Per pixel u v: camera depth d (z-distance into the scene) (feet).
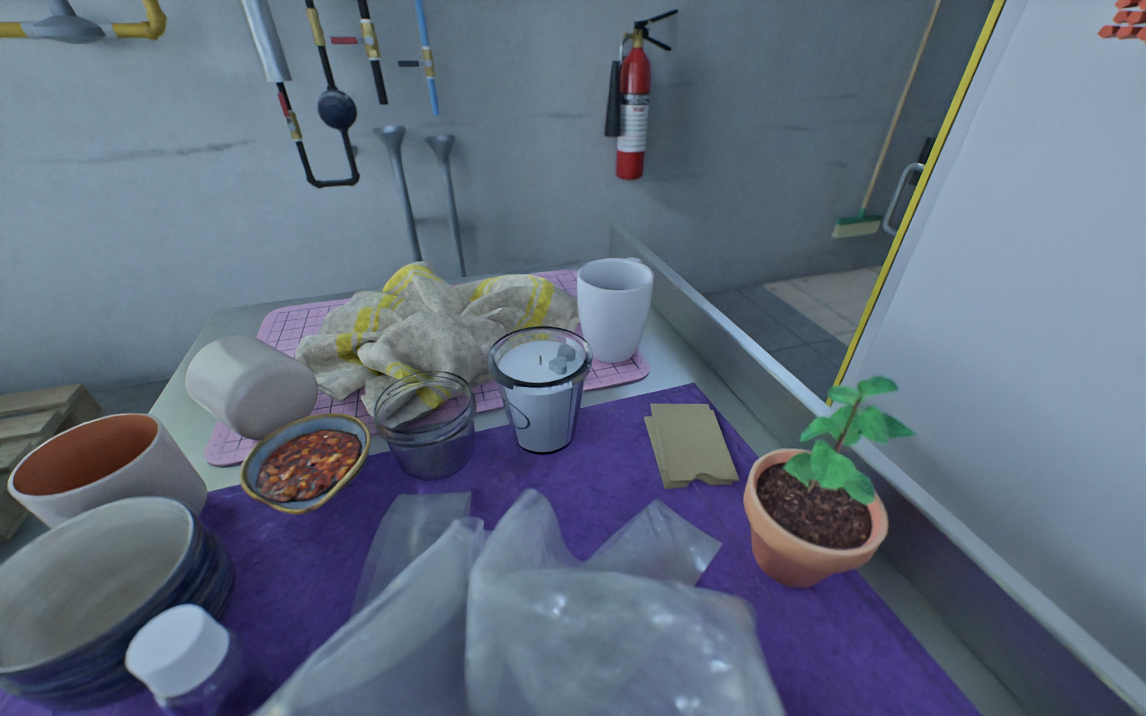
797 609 1.018
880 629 0.985
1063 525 1.419
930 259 1.661
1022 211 1.378
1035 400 1.431
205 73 4.596
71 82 4.340
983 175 1.458
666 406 1.544
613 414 1.530
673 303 1.951
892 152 7.814
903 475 1.089
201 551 0.881
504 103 5.573
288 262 5.803
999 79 1.375
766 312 7.708
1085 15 1.180
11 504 4.269
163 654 0.682
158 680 0.678
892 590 1.063
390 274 6.291
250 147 5.037
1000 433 1.542
